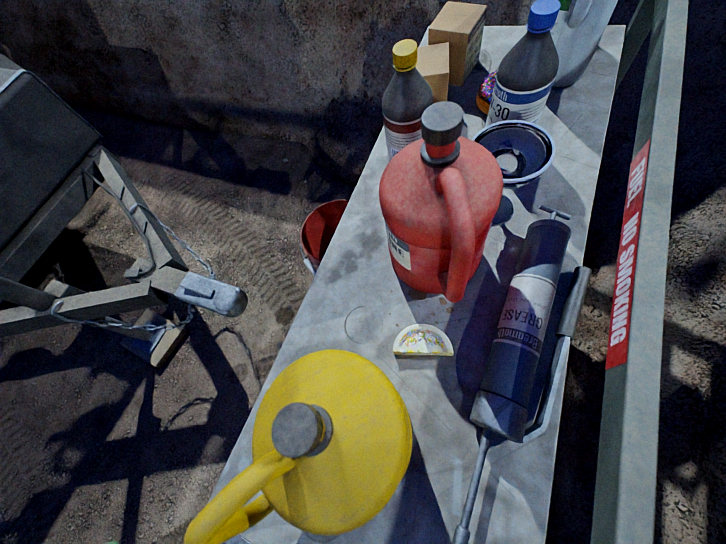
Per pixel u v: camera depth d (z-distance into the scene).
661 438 0.851
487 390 0.450
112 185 1.360
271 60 1.862
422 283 0.537
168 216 1.927
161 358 1.500
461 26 0.688
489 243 0.592
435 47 0.678
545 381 0.479
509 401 0.429
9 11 2.346
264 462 0.306
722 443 0.741
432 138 0.343
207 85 2.067
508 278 0.558
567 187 0.610
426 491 0.456
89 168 1.452
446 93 0.678
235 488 0.291
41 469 1.429
